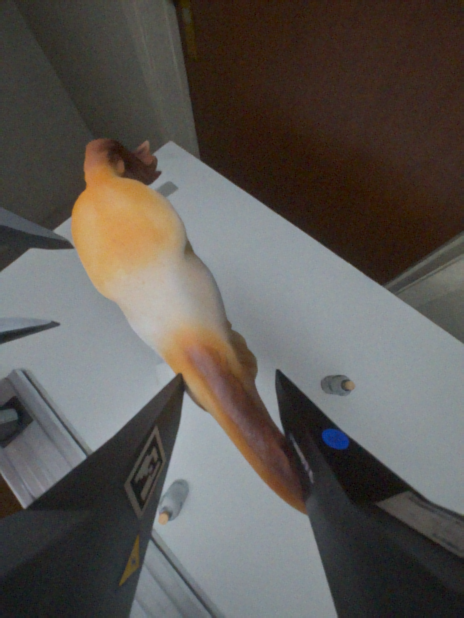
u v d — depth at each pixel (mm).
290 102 557
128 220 89
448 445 445
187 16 571
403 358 497
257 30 494
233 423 85
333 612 377
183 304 98
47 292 570
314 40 440
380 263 720
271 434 82
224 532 415
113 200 92
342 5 381
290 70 507
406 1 333
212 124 795
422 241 576
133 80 760
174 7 580
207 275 109
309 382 488
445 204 484
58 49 960
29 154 1296
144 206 92
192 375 97
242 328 527
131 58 689
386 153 493
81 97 1154
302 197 749
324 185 659
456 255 456
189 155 692
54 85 1186
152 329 100
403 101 415
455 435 450
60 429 441
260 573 396
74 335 535
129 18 569
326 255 577
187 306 99
